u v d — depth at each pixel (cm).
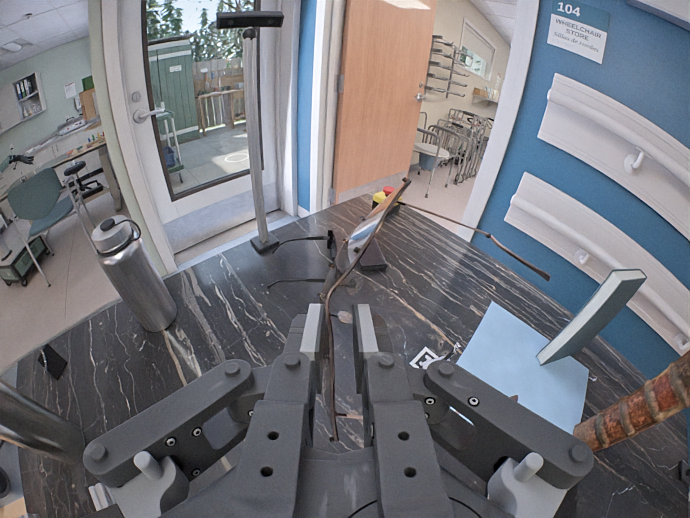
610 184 50.8
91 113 81.9
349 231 72.5
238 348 42.8
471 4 193.0
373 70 138.5
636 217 45.9
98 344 36.9
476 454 5.2
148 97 95.7
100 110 71.5
